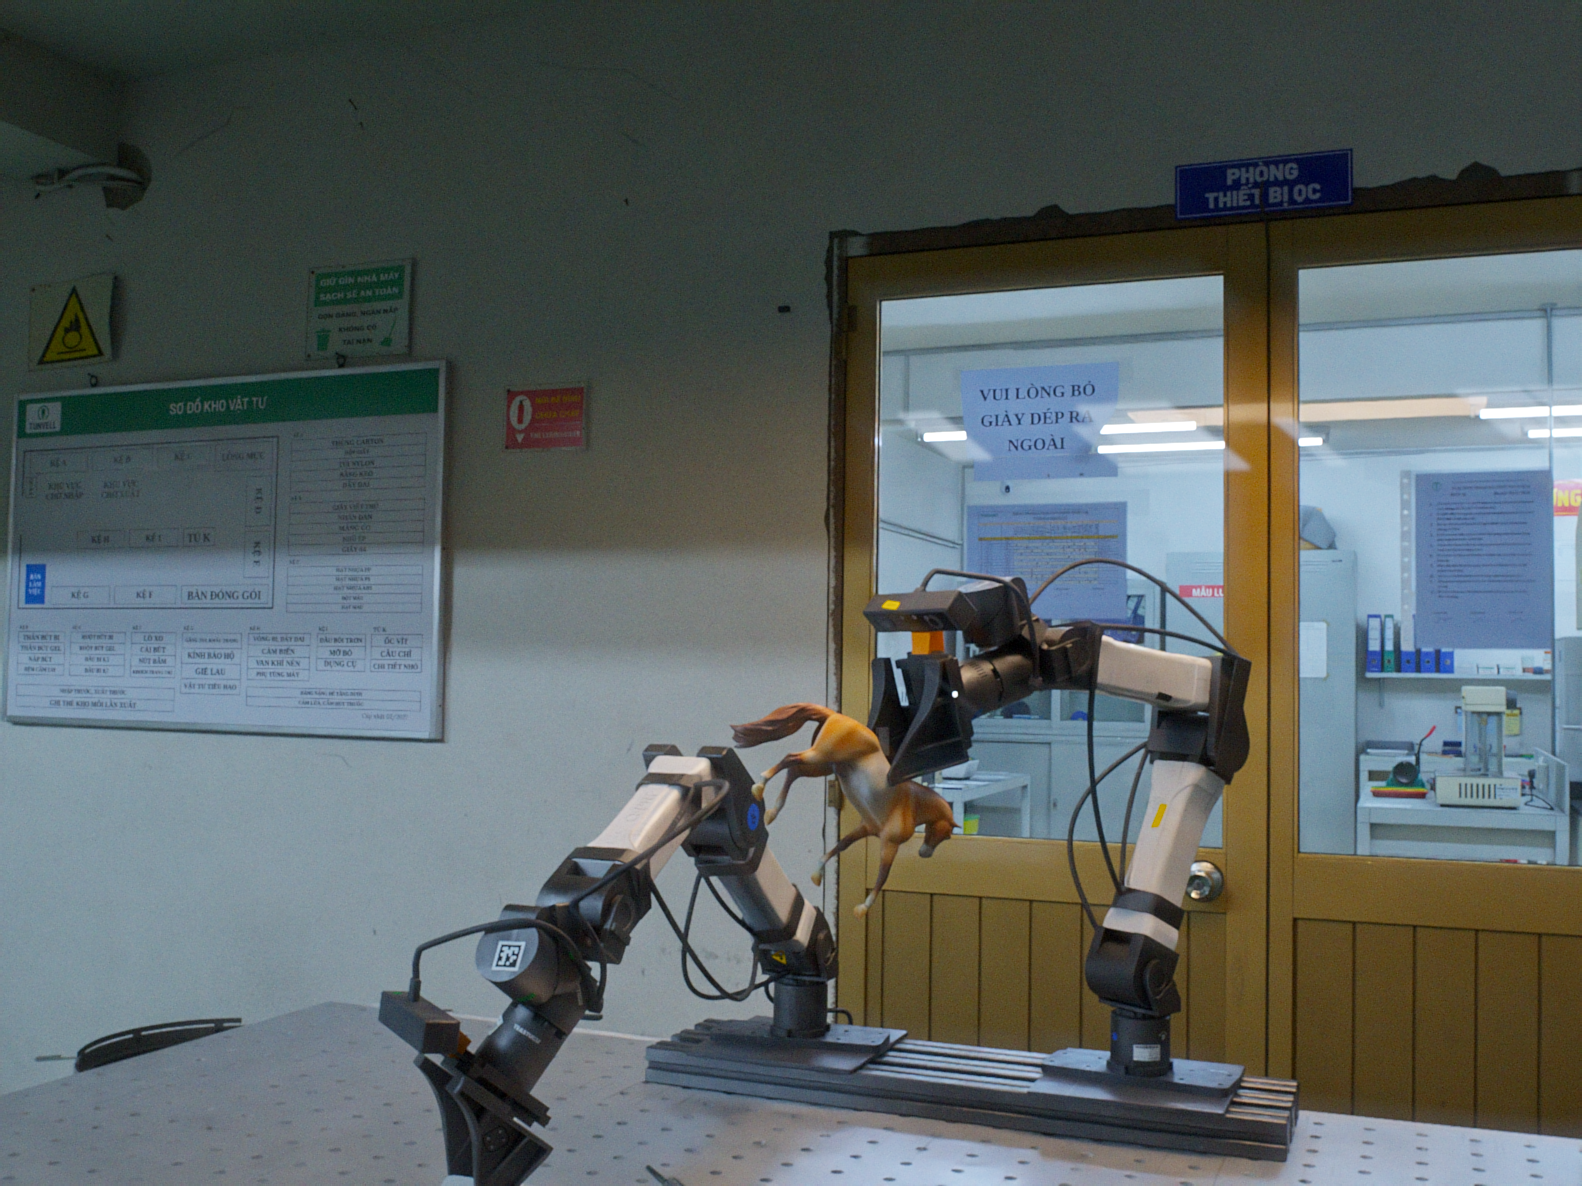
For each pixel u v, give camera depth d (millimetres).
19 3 3260
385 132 3404
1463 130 2564
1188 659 1639
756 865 1580
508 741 3205
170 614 3534
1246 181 2691
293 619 3399
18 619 3716
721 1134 1548
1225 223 2715
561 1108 1629
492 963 1227
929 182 2918
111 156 3688
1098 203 2794
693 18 3126
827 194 2996
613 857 1354
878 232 2955
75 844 3646
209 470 3511
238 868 3456
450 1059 1241
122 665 3581
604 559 3141
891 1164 1460
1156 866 1612
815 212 3003
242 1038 1903
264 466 3451
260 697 3423
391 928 3293
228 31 3409
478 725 3235
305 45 3486
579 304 3193
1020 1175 1432
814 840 2940
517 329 3247
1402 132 2601
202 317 3576
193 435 3534
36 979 3674
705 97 3107
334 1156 1452
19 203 3824
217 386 3514
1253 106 2697
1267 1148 1481
